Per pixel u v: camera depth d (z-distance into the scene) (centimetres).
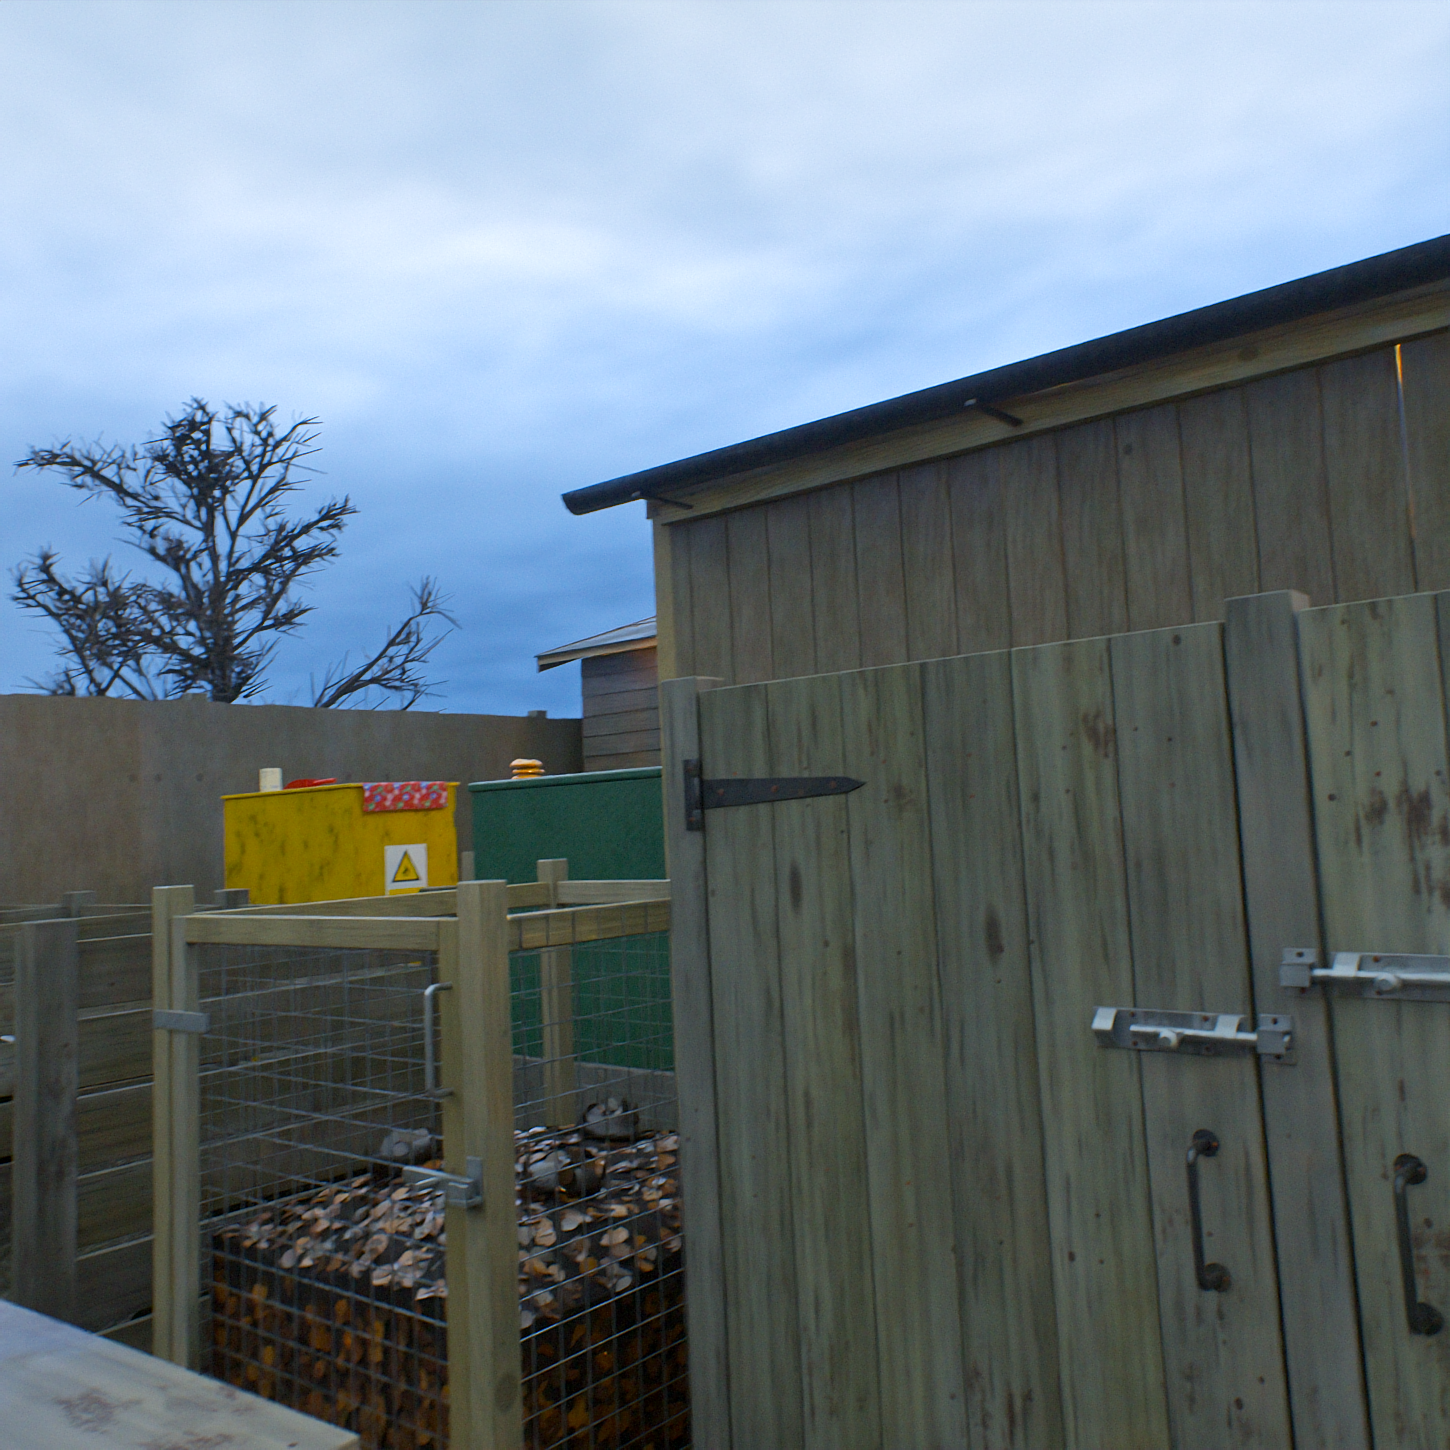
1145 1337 125.7
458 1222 174.7
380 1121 305.3
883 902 145.8
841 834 149.7
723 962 160.4
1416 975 110.3
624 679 800.1
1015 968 135.3
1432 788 111.3
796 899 153.5
